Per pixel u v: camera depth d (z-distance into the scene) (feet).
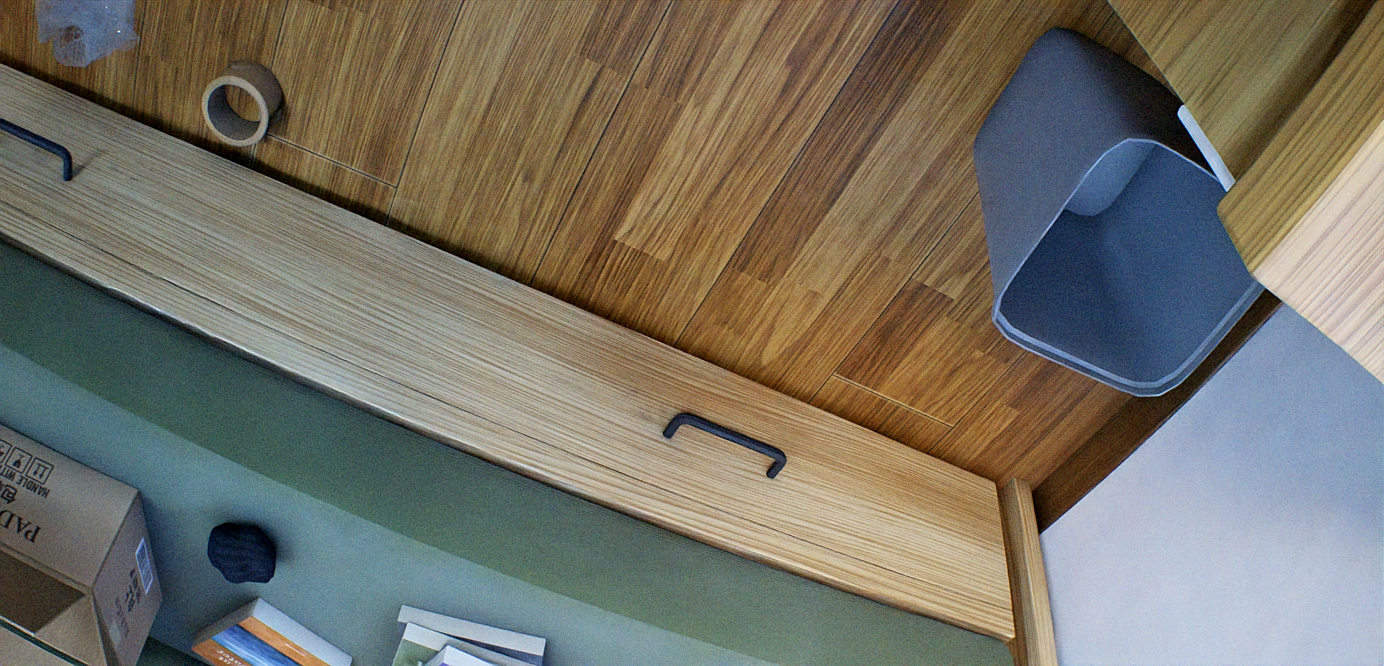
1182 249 2.773
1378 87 0.428
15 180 2.738
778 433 3.732
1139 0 0.850
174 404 2.556
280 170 3.484
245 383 2.738
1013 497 4.202
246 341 2.859
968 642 3.397
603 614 2.864
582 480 3.145
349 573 2.846
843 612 3.236
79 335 2.513
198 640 3.302
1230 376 3.319
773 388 4.035
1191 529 3.227
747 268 3.626
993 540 3.889
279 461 2.631
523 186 3.462
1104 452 3.913
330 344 3.021
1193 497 3.286
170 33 3.068
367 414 2.924
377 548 2.722
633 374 3.588
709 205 3.450
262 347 2.876
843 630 3.180
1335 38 0.549
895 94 3.071
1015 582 3.918
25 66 3.158
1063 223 3.193
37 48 3.099
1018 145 2.723
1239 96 0.655
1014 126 2.802
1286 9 0.615
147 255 2.864
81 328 2.532
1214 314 2.546
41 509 2.477
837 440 3.863
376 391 2.990
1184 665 2.957
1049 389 3.896
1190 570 3.142
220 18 3.026
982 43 2.902
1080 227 3.223
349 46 3.100
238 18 3.027
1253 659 2.647
